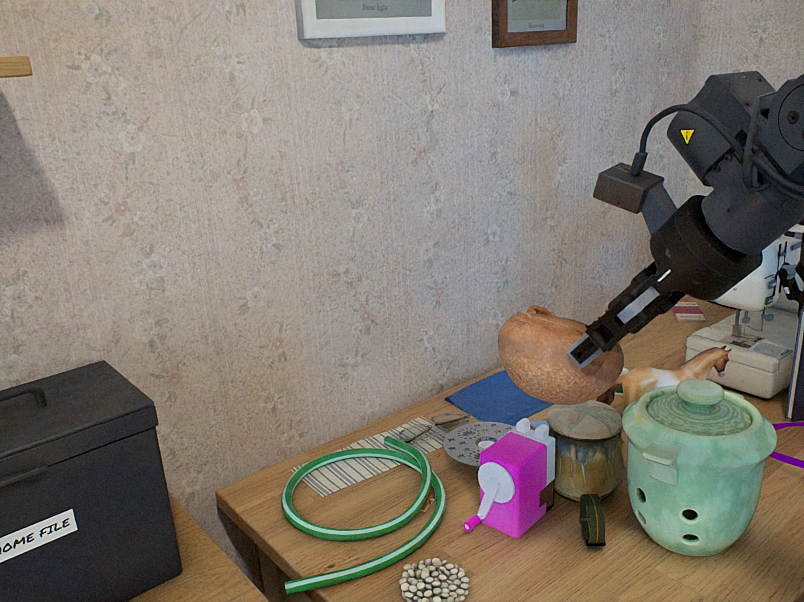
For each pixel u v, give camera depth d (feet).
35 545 2.610
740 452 2.786
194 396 3.634
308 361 4.031
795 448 3.798
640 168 1.957
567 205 5.150
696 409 2.972
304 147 3.697
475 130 4.419
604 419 3.361
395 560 3.095
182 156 3.308
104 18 2.968
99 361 3.169
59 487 2.619
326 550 3.222
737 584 2.893
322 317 4.021
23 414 2.724
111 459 2.723
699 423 2.901
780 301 4.881
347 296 4.097
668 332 5.349
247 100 3.443
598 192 1.970
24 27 2.797
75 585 2.747
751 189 1.663
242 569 4.081
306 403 4.091
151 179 3.244
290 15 3.480
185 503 3.747
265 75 3.471
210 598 2.905
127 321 3.327
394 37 3.887
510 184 4.727
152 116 3.182
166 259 3.375
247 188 3.550
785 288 3.875
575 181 5.143
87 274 3.165
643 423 2.985
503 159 4.631
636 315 1.854
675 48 5.529
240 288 3.655
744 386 4.333
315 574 3.078
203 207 3.430
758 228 1.722
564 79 4.819
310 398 4.101
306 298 3.923
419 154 4.185
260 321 3.775
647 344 5.163
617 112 5.262
